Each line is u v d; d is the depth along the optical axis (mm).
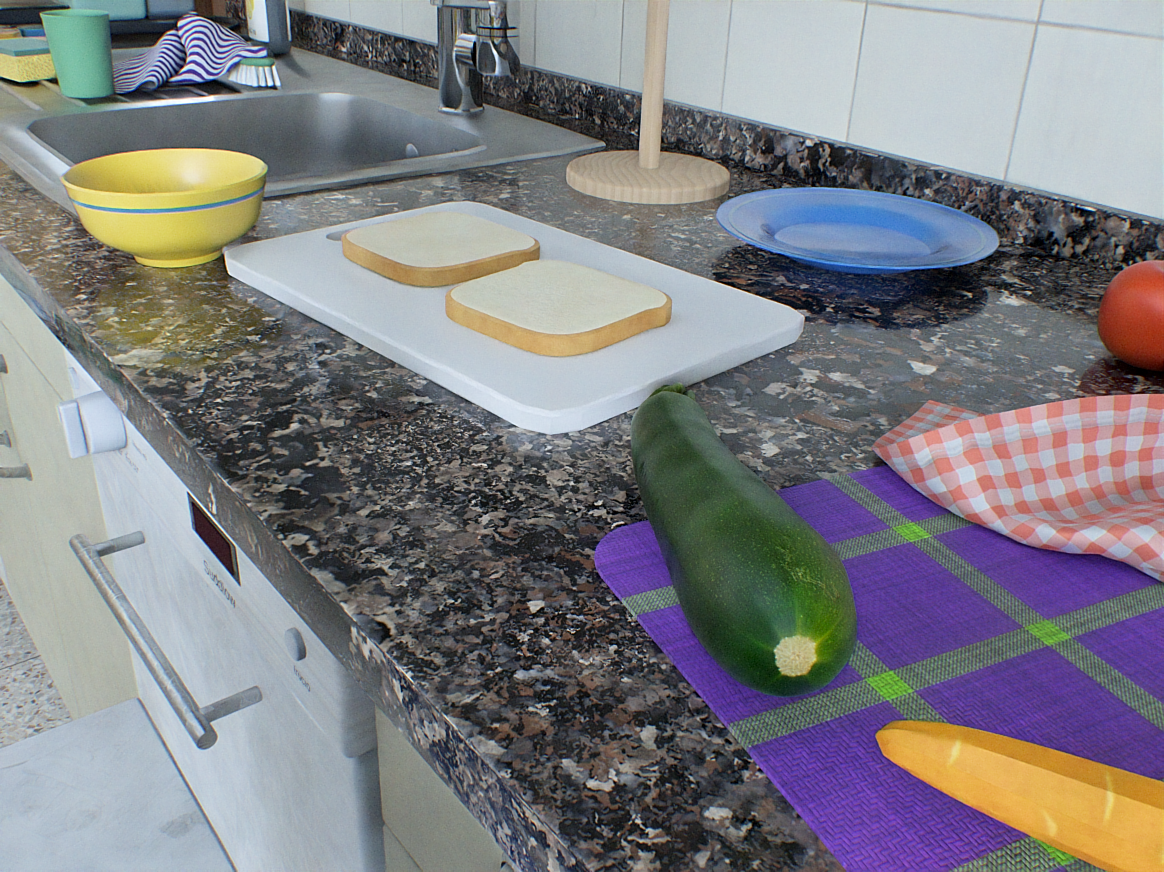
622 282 618
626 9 1078
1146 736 327
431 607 377
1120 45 714
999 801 272
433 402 524
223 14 1851
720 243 772
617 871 279
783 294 680
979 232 750
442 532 421
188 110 1143
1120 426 438
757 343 579
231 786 734
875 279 711
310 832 603
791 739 321
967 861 282
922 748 280
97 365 584
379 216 764
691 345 568
